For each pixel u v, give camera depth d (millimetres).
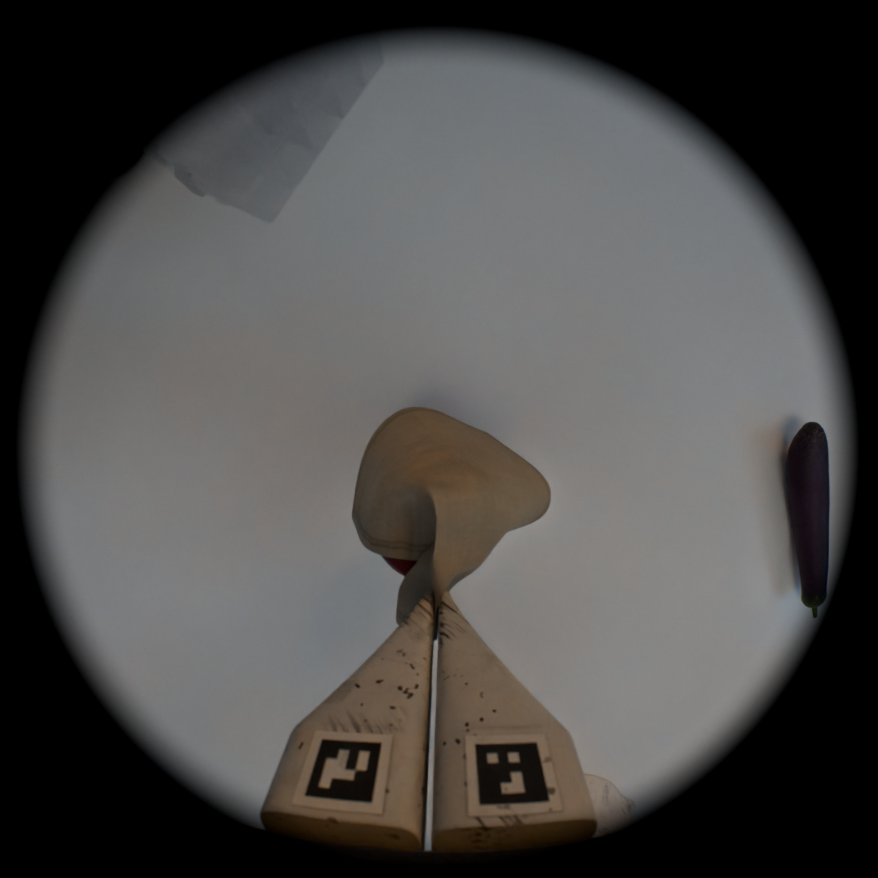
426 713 89
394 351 363
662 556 363
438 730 81
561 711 377
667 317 349
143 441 380
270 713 392
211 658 391
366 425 368
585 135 342
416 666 102
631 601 367
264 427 373
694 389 352
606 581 367
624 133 339
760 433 351
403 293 359
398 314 361
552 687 375
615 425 358
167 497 382
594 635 370
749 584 360
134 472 382
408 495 148
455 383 362
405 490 148
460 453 175
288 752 72
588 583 367
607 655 371
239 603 385
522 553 369
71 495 389
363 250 358
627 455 359
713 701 369
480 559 155
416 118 348
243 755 398
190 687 395
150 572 388
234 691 392
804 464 313
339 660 384
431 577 148
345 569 377
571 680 374
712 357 349
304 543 378
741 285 343
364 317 362
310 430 371
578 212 347
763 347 346
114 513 386
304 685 387
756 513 356
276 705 391
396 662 103
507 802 61
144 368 375
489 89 343
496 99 343
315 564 378
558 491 364
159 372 375
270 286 364
